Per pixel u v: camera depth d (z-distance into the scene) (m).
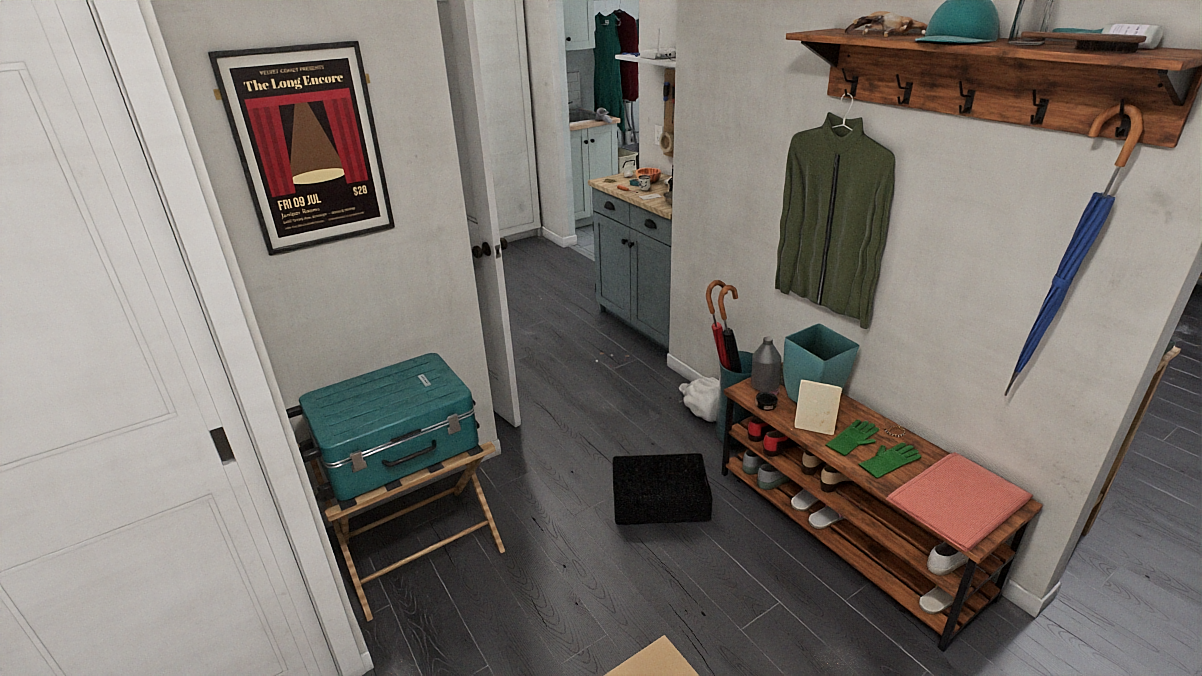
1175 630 2.152
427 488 2.846
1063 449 1.968
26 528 1.390
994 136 1.870
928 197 2.092
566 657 2.126
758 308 2.916
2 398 1.276
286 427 1.627
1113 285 1.731
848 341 2.442
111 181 1.241
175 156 1.267
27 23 1.093
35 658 1.506
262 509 1.686
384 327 2.462
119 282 1.311
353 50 2.028
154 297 1.358
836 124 2.246
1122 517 2.592
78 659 1.564
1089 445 1.902
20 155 1.153
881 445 2.309
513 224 5.341
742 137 2.691
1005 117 1.813
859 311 2.390
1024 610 2.233
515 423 3.182
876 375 2.476
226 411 1.535
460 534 2.476
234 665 1.822
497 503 2.754
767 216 2.705
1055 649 2.104
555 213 5.247
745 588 2.343
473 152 2.585
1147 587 2.301
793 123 2.453
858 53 2.126
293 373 2.330
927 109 1.990
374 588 2.386
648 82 3.789
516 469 2.940
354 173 2.173
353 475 2.030
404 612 2.293
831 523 2.502
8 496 1.347
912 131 2.071
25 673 1.506
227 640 1.778
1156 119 1.539
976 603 2.183
